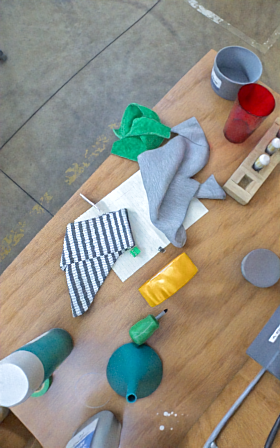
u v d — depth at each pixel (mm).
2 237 1355
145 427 476
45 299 523
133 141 572
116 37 1577
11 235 1356
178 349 504
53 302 522
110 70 1528
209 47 1558
